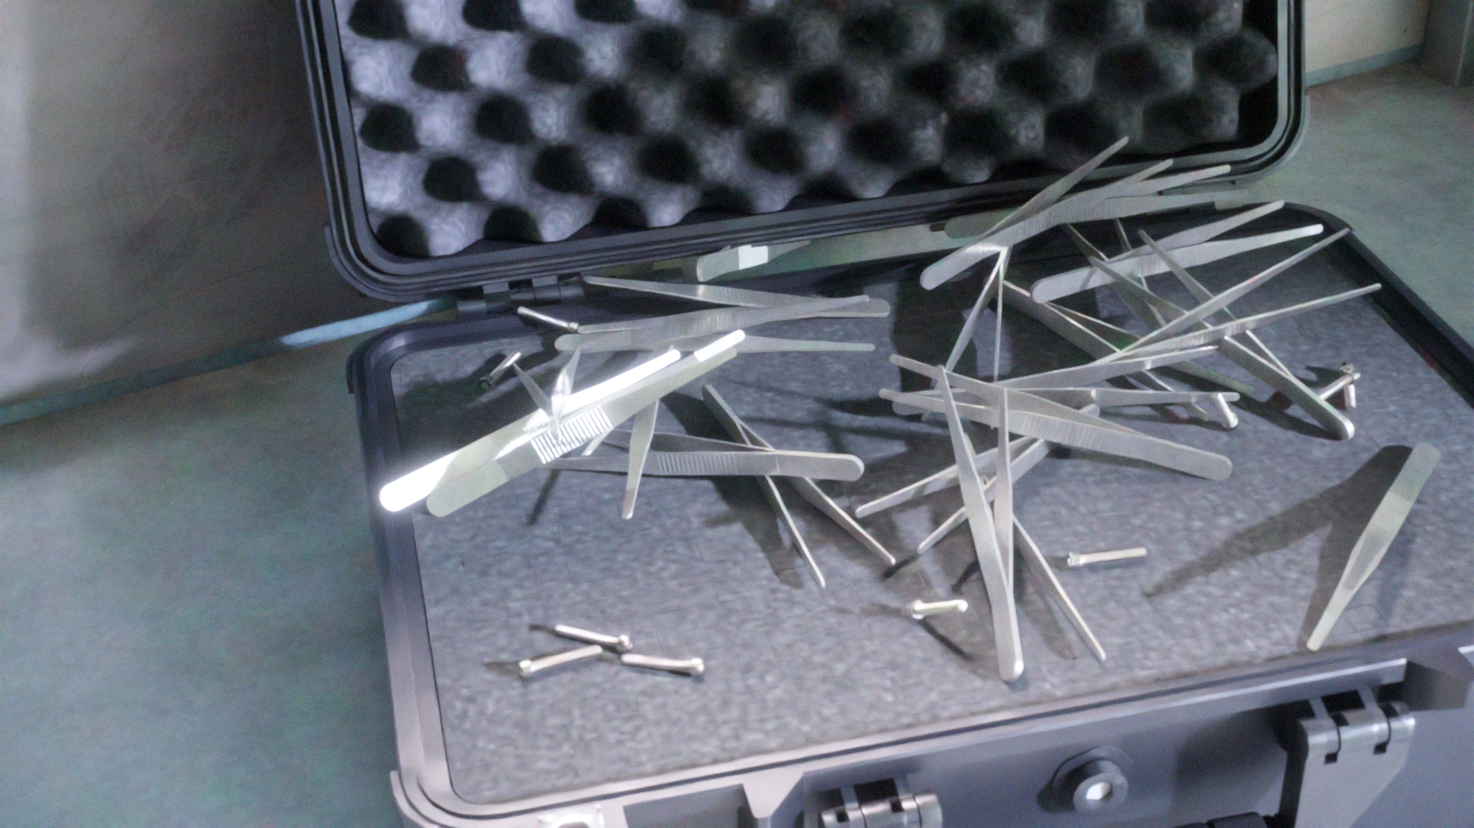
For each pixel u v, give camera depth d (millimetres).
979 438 794
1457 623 688
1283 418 799
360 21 864
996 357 826
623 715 663
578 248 888
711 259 861
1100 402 799
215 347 1064
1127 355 809
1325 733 655
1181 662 676
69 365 1032
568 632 694
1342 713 661
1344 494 754
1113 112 925
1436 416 796
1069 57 915
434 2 845
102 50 959
